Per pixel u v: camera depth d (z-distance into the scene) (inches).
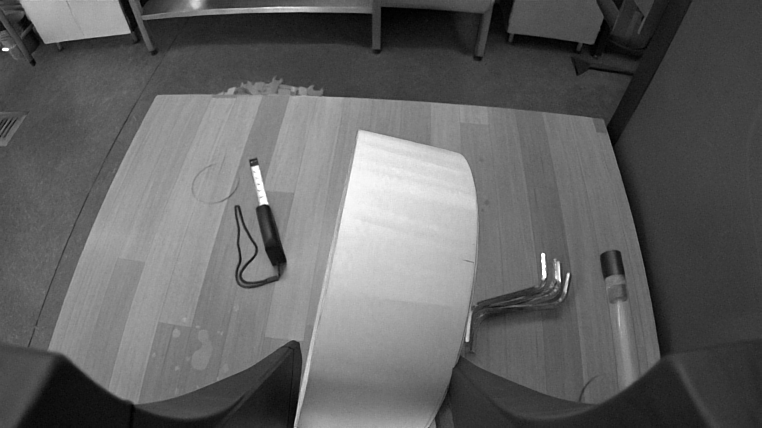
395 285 4.06
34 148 70.20
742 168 12.08
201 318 16.69
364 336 3.99
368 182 4.47
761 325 10.59
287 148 21.69
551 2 72.98
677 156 16.31
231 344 16.13
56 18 78.46
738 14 11.95
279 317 16.79
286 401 4.46
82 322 16.32
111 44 88.12
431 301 4.07
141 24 77.52
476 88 76.47
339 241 4.09
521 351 15.93
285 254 18.37
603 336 16.10
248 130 22.43
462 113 23.04
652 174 18.41
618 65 82.11
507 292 17.33
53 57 87.43
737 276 11.99
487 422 2.97
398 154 4.96
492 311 16.13
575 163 21.15
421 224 4.31
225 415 2.69
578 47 82.81
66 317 16.40
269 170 20.91
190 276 17.73
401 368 4.05
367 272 4.05
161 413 2.21
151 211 19.59
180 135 22.34
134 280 17.56
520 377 15.36
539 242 18.62
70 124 73.39
